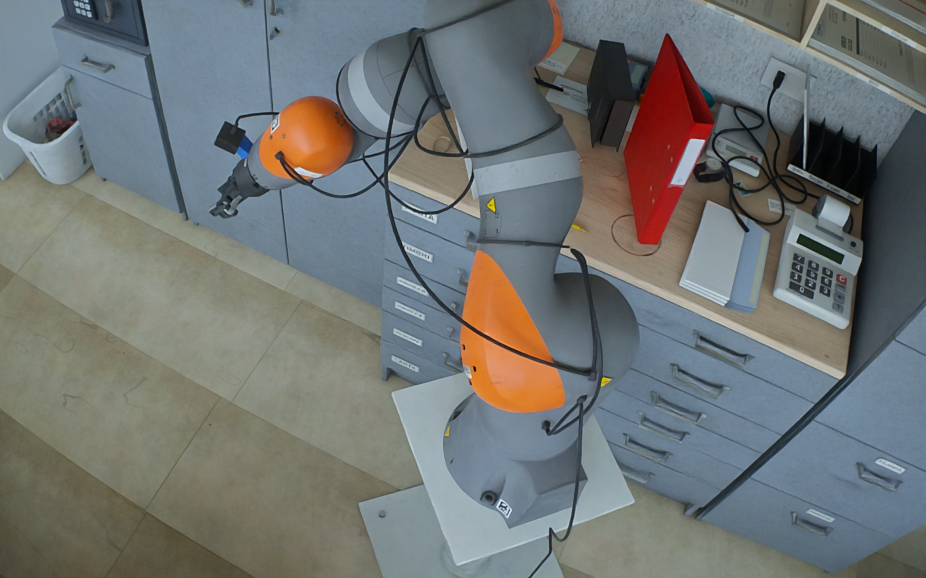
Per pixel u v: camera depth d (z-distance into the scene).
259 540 1.837
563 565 1.892
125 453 1.916
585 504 1.240
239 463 1.951
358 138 1.208
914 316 1.115
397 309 1.791
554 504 1.169
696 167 1.501
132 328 2.140
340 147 1.138
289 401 2.075
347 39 1.487
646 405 1.646
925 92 1.209
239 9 1.540
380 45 1.002
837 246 1.398
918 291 1.131
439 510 1.208
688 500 1.892
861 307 1.397
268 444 1.994
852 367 1.320
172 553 1.780
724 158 1.556
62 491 1.821
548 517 1.221
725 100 1.694
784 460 1.575
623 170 1.516
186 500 1.869
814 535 1.763
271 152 1.156
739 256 1.406
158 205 2.417
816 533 1.694
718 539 1.970
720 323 1.346
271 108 1.753
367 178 1.800
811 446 1.495
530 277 0.903
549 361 0.905
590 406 0.948
